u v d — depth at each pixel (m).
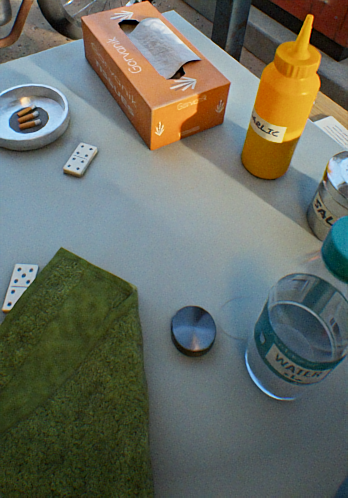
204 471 0.332
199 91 0.539
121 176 0.535
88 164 0.545
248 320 0.413
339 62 1.708
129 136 0.584
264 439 0.347
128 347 0.365
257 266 0.452
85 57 0.709
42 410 0.349
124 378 0.350
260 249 0.467
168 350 0.393
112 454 0.319
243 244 0.471
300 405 0.364
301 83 0.438
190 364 0.385
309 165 0.552
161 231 0.481
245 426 0.353
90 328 0.402
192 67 0.574
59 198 0.510
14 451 0.326
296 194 0.519
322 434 0.349
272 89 0.447
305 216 0.497
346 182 0.424
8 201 0.506
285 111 0.454
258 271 0.449
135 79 0.554
